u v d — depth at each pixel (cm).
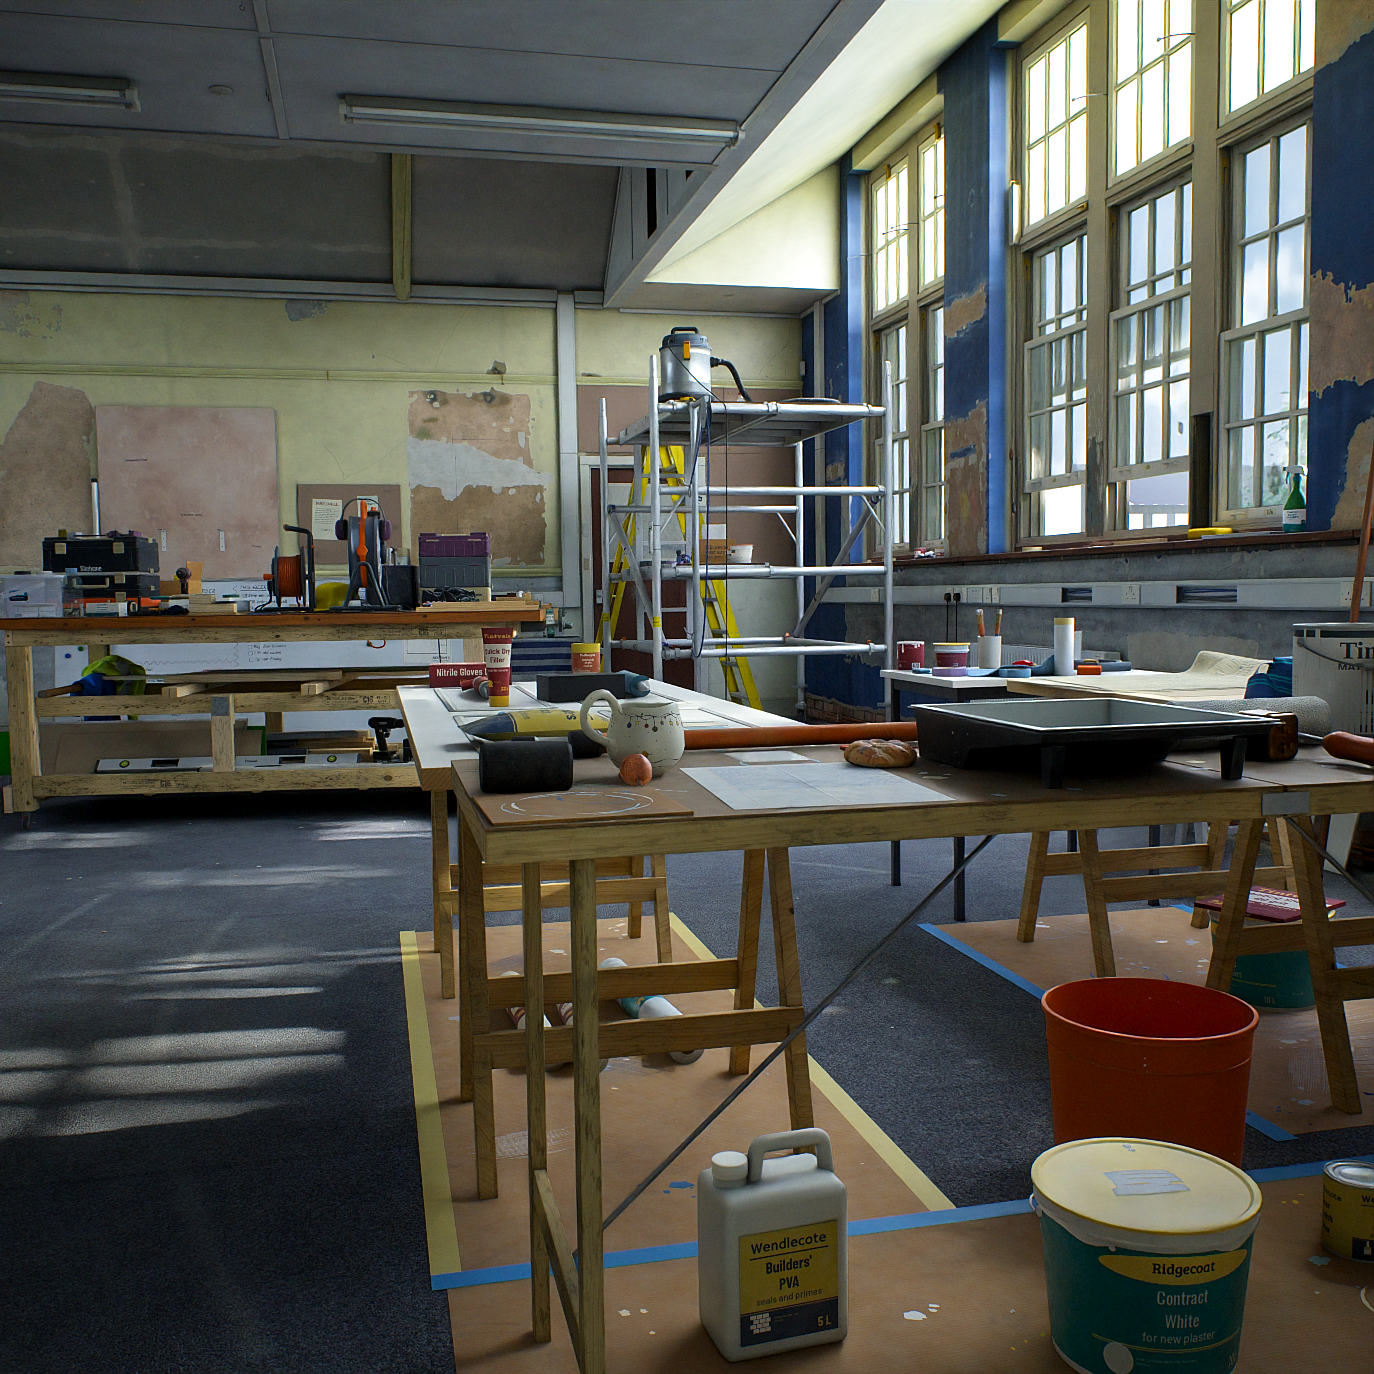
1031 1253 208.1
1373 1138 249.5
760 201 929.4
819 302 1029.0
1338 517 491.9
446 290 1010.9
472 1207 226.6
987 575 772.4
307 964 378.5
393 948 394.4
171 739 636.9
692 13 516.3
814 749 189.2
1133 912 424.3
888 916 424.2
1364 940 307.5
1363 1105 265.1
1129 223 665.3
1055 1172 184.4
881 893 456.4
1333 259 490.3
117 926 425.9
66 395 962.5
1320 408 499.4
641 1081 283.8
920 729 177.8
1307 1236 212.3
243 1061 300.0
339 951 391.9
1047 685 362.6
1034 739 147.6
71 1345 186.5
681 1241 213.6
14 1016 334.9
